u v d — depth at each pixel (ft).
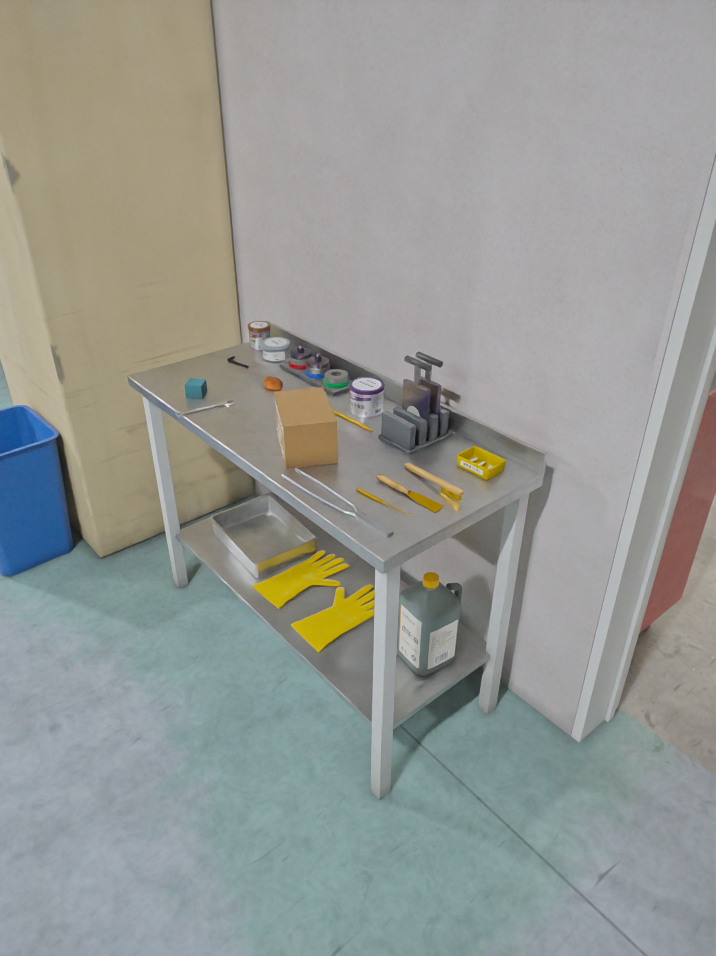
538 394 5.813
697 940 5.439
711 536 9.699
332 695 7.354
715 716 7.173
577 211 5.003
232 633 8.098
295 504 5.479
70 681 7.506
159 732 6.967
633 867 5.889
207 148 7.908
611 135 4.643
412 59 5.654
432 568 7.754
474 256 5.838
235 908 5.598
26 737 6.923
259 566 7.615
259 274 8.406
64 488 8.953
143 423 8.789
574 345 5.391
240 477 10.172
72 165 7.096
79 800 6.365
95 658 7.777
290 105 6.957
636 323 4.947
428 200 6.014
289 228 7.646
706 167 4.275
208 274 8.537
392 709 5.838
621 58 4.439
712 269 4.581
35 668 7.658
